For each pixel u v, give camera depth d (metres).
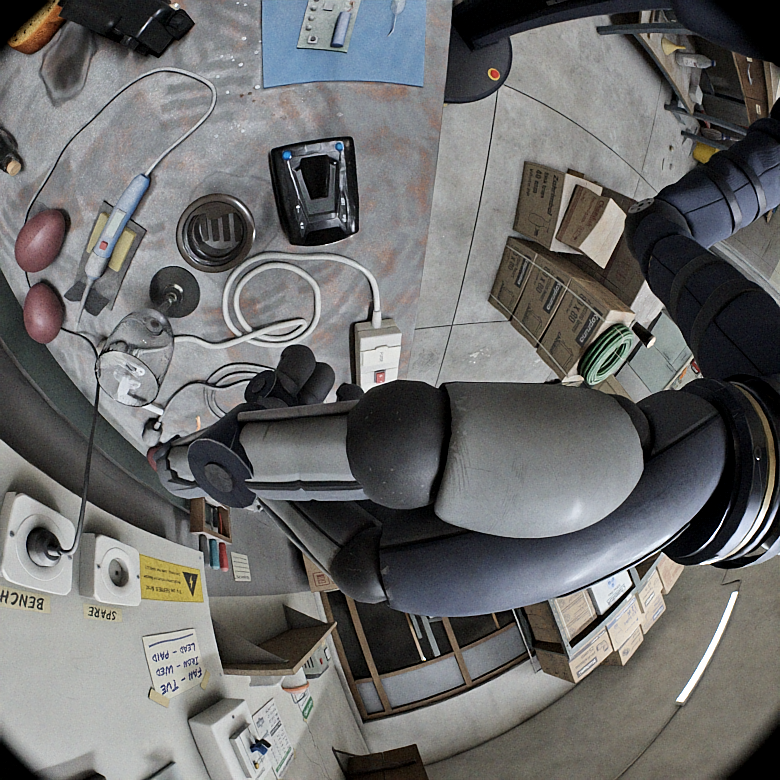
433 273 1.260
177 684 0.143
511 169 0.857
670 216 0.116
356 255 0.276
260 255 0.235
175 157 0.123
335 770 0.310
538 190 0.845
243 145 0.144
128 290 0.195
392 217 0.250
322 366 0.108
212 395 0.355
